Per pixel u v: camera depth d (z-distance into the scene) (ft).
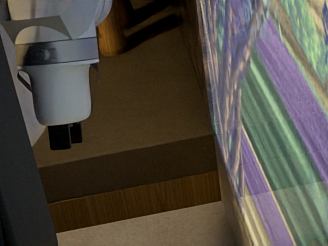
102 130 4.733
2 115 1.229
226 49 2.962
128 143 4.597
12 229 1.129
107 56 5.405
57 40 2.497
